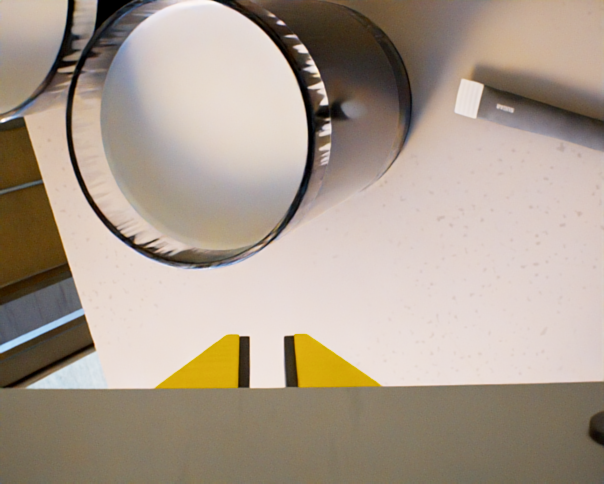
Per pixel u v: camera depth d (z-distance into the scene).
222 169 0.322
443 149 0.382
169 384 0.178
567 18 0.356
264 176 0.318
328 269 0.408
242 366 0.189
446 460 0.116
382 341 0.406
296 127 0.311
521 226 0.377
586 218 0.367
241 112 0.316
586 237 0.369
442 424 0.123
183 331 0.438
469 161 0.379
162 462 0.115
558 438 0.120
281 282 0.417
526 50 0.364
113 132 0.334
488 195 0.379
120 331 0.450
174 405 0.127
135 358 0.450
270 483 0.111
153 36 0.322
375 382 0.180
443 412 0.126
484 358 0.392
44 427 0.121
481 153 0.377
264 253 0.417
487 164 0.377
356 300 0.406
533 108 0.360
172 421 0.123
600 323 0.373
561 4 0.356
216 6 0.313
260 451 0.117
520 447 0.118
